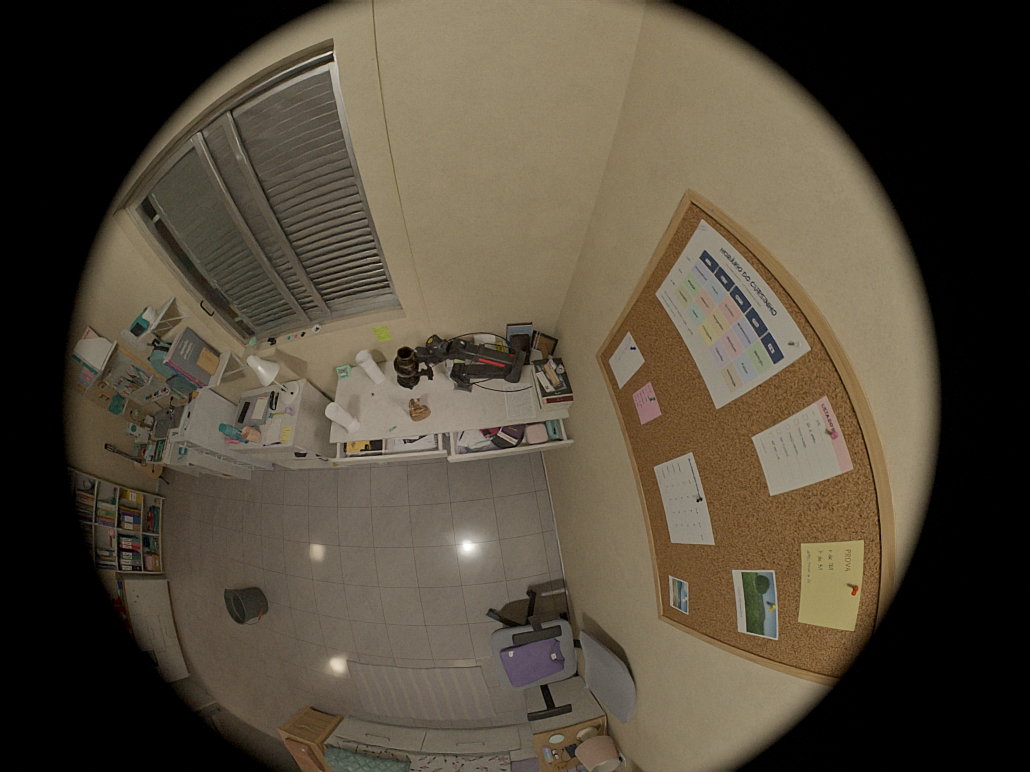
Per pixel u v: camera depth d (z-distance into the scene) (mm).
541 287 944
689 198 270
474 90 267
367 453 1084
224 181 242
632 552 643
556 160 467
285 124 218
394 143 362
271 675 659
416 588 1338
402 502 1605
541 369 1120
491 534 1549
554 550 1511
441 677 1009
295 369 1106
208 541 1119
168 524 991
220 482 1425
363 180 432
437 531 1535
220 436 1039
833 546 89
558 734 472
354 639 1077
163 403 863
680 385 435
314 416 1232
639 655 485
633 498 656
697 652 271
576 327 954
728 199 205
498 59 191
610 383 733
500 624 1255
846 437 102
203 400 903
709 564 323
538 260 816
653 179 342
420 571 1398
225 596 776
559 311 1093
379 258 791
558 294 990
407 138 359
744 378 275
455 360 1186
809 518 141
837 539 86
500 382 1198
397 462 1731
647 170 344
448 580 1386
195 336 591
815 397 151
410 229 622
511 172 499
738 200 188
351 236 670
